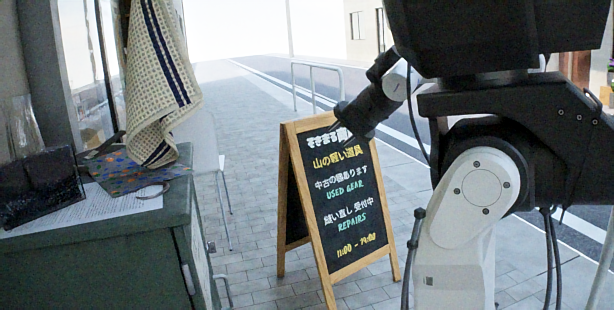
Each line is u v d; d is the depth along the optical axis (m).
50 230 0.508
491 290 0.549
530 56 0.346
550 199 0.409
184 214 0.549
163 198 0.610
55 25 0.822
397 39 0.423
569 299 1.465
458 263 0.464
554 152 0.381
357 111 0.889
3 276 0.491
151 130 0.783
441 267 0.482
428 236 0.475
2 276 0.490
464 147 0.431
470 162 0.410
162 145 0.800
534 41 0.332
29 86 0.827
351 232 1.631
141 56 0.642
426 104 0.442
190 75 0.666
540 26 0.330
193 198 0.877
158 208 0.571
